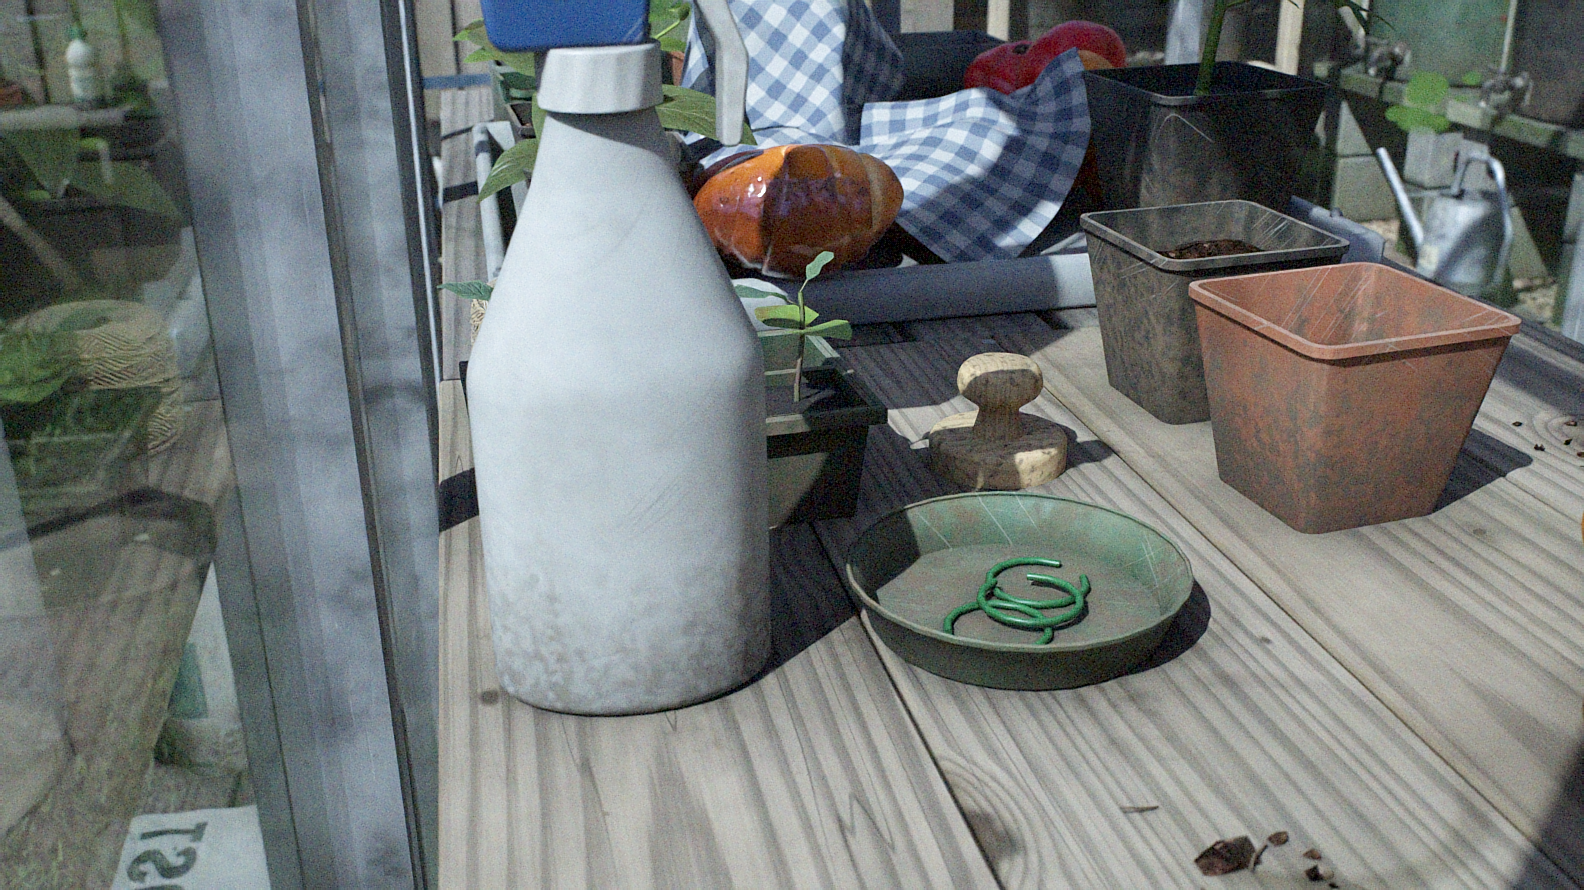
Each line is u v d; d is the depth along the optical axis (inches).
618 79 16.70
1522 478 25.51
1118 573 22.23
